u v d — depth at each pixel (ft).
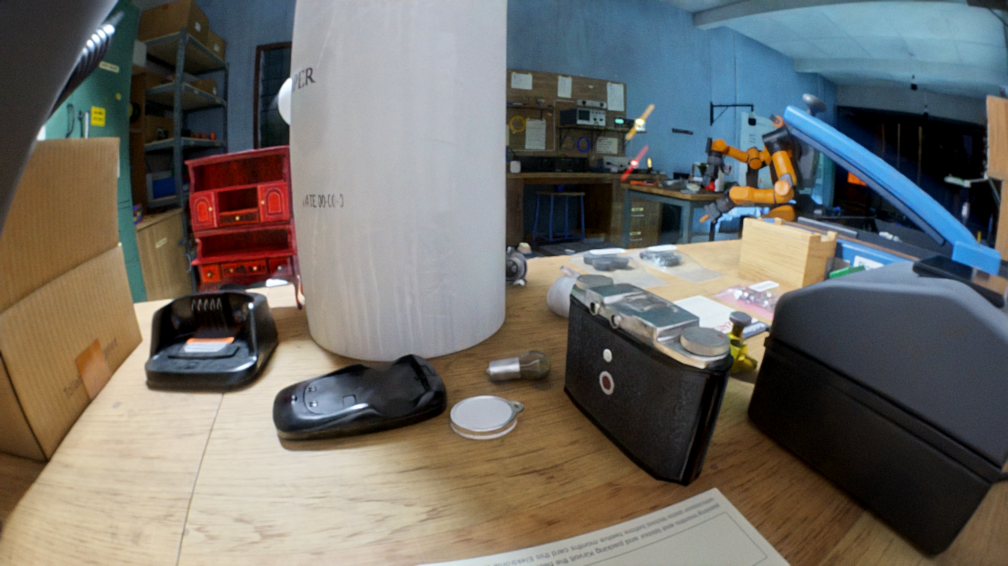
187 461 0.589
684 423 0.608
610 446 0.759
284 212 1.314
